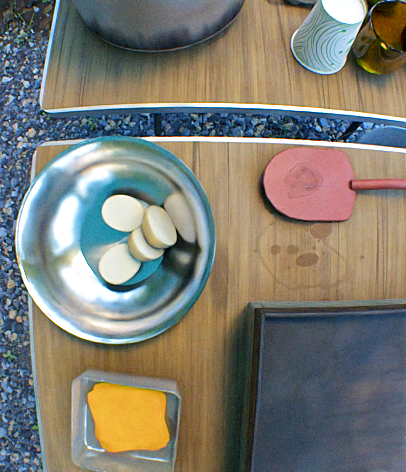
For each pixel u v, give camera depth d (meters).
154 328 0.380
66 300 0.408
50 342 0.445
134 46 0.427
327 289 0.448
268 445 0.319
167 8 0.346
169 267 0.436
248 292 0.448
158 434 0.423
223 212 0.453
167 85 0.460
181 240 0.432
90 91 0.460
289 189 0.437
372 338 0.324
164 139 0.458
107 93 0.460
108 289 0.439
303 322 0.325
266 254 0.450
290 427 0.320
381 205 0.453
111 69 0.462
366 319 0.325
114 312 0.419
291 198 0.437
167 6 0.342
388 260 0.450
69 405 0.441
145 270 0.446
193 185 0.388
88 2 0.349
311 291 0.448
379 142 0.957
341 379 0.322
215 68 0.461
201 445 0.439
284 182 0.437
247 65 0.462
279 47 0.463
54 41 0.464
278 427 0.320
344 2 0.359
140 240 0.410
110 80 0.461
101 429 0.424
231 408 0.441
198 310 0.447
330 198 0.443
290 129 1.212
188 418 0.441
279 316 0.301
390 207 0.453
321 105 0.459
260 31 0.464
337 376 0.322
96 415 0.426
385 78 0.462
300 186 0.439
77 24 0.466
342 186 0.446
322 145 0.457
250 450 0.295
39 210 0.404
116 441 0.422
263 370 0.323
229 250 0.451
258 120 1.211
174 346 0.445
